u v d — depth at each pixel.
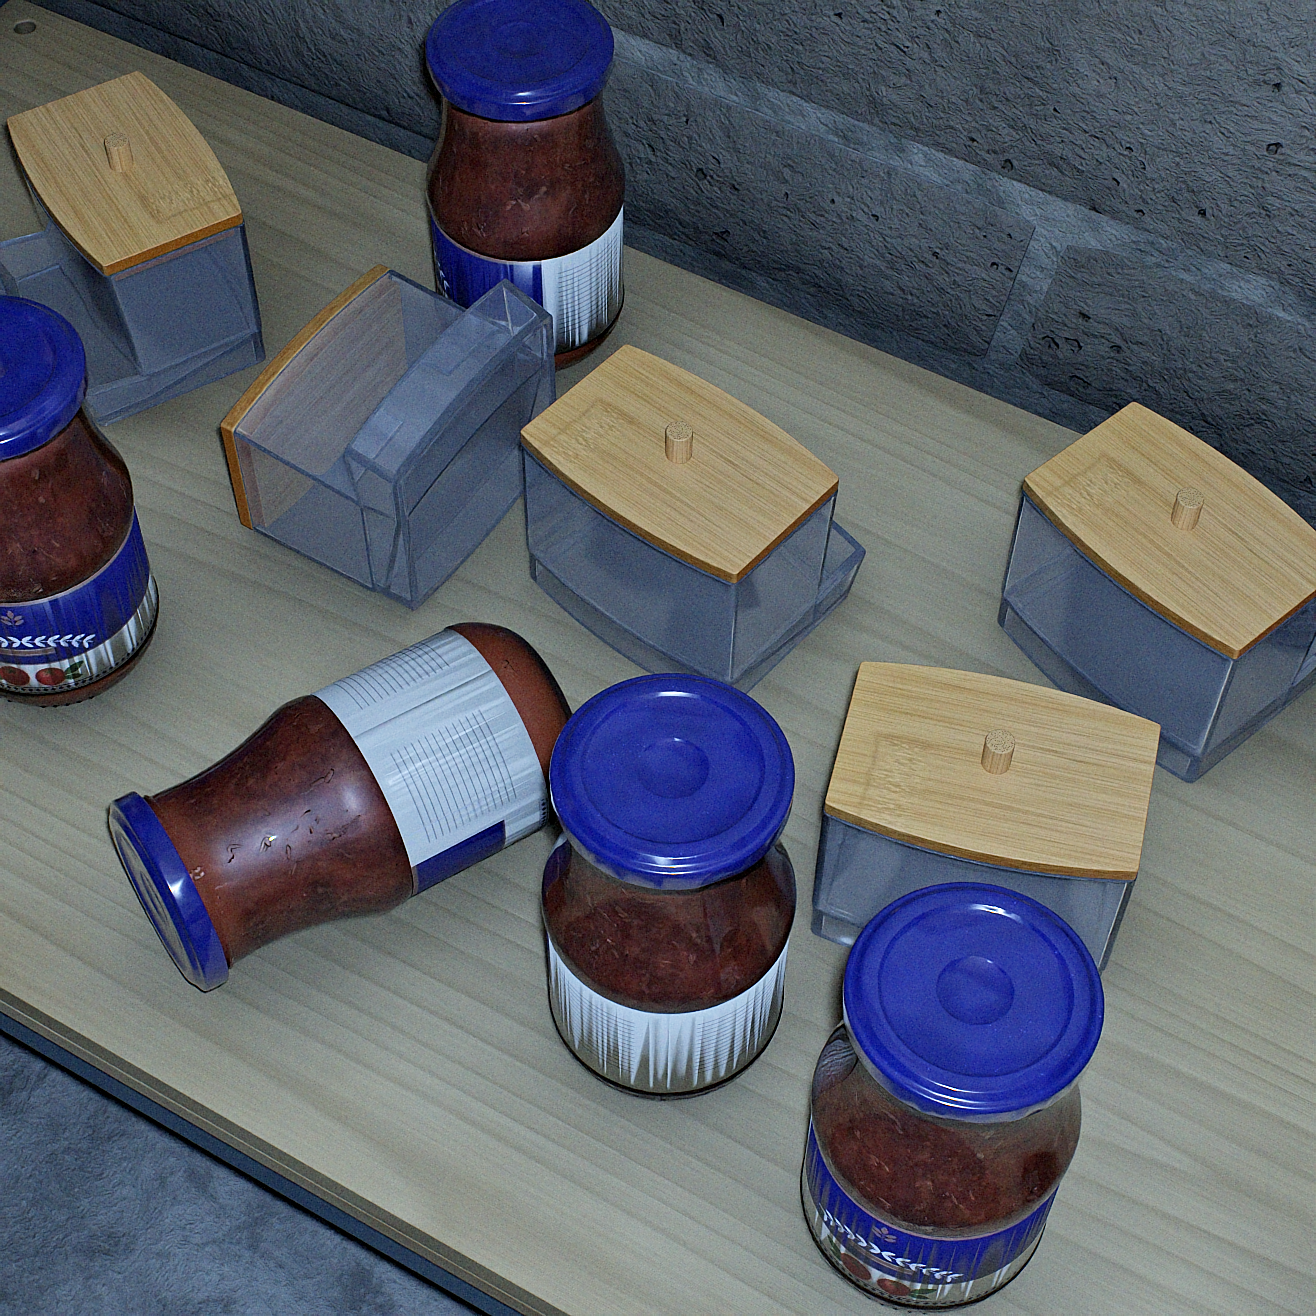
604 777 0.623
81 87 1.008
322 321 0.831
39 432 0.700
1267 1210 0.702
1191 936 0.760
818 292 0.950
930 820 0.693
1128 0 0.769
